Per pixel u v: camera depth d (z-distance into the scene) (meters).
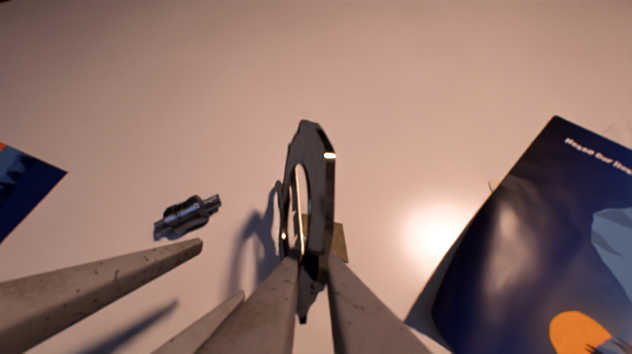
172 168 0.286
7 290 0.085
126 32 0.430
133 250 0.244
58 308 0.089
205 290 0.221
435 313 0.180
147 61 0.386
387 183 0.254
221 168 0.280
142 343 0.206
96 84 0.370
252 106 0.321
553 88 0.293
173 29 0.421
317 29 0.386
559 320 0.188
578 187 0.233
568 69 0.305
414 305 0.202
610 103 0.276
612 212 0.220
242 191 0.264
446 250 0.219
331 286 0.086
